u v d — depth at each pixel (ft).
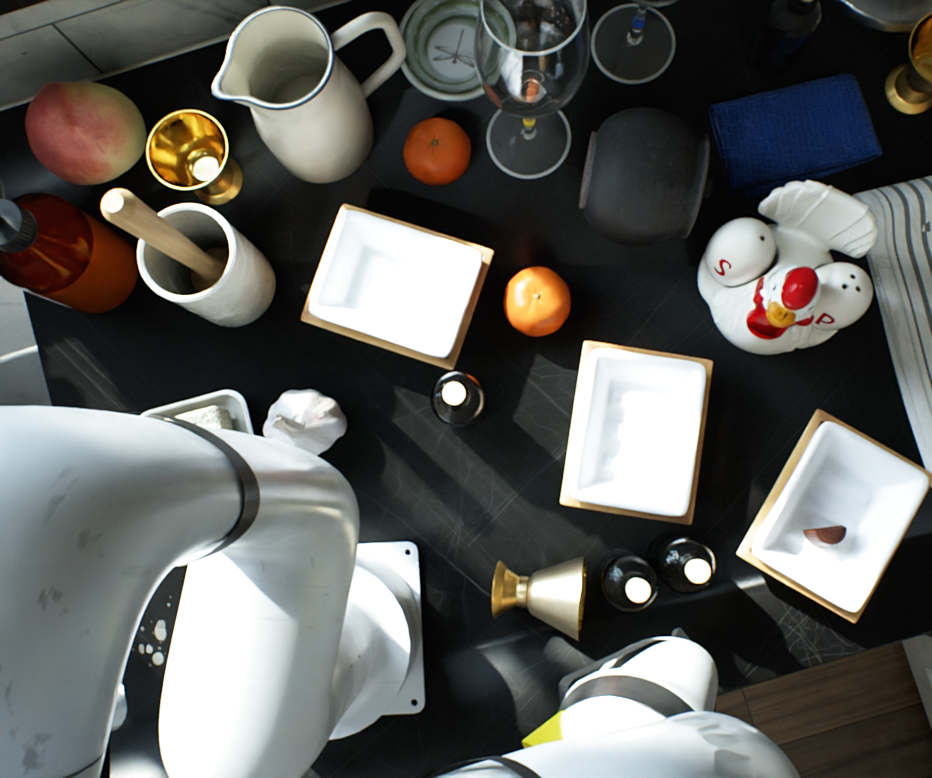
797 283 1.797
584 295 2.208
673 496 2.024
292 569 1.265
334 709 1.479
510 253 2.228
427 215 2.247
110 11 2.083
